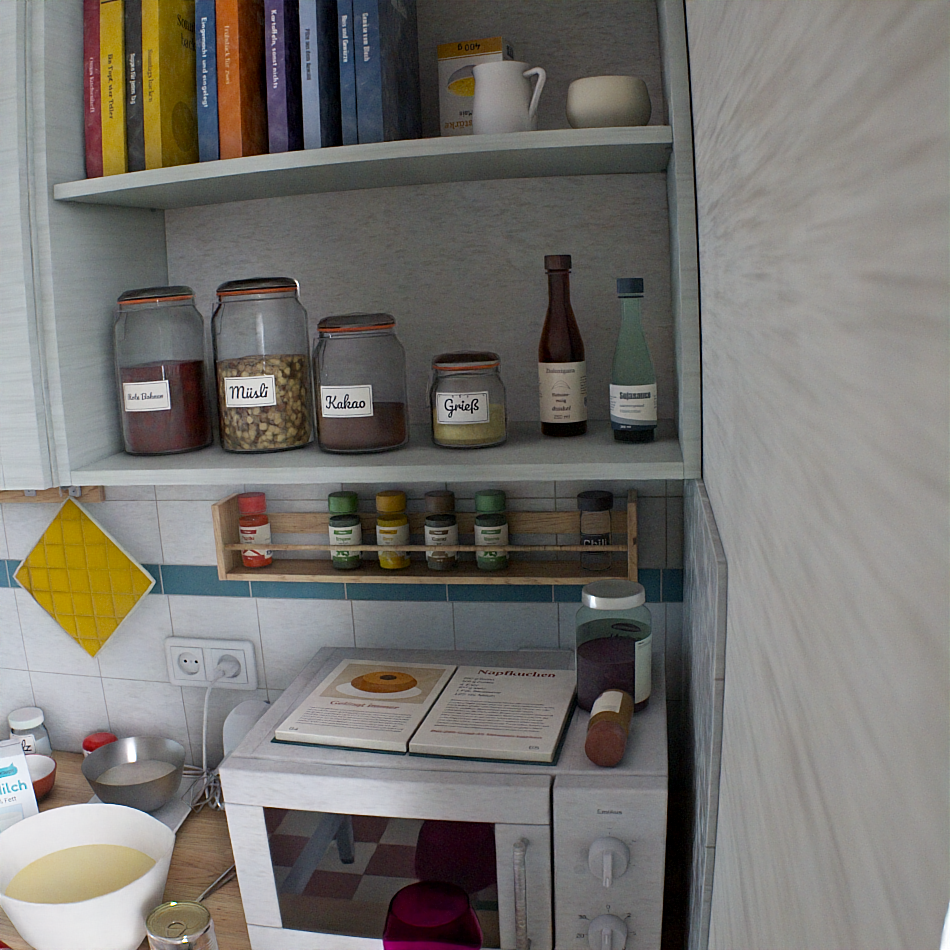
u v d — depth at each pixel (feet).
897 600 0.702
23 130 3.307
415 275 4.228
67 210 3.544
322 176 3.595
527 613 4.483
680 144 3.001
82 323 3.689
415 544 4.508
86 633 4.774
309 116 3.363
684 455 3.201
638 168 3.798
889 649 0.723
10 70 3.225
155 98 3.433
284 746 3.327
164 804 4.452
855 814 0.812
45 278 3.467
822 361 1.010
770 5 1.180
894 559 0.714
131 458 3.821
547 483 4.347
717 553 2.350
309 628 4.688
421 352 4.292
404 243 4.208
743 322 1.810
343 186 4.016
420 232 4.186
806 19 0.945
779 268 1.301
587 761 3.133
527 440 3.768
